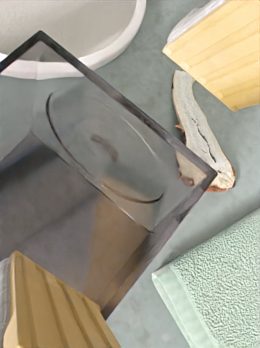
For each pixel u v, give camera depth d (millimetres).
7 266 98
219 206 239
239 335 208
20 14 240
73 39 242
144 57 261
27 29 237
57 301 86
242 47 93
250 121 263
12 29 235
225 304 212
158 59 263
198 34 100
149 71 258
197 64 112
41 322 66
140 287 214
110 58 246
